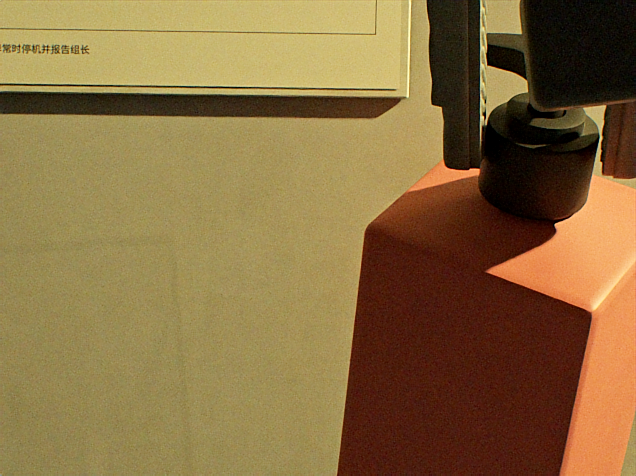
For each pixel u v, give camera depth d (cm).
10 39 66.4
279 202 68.1
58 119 67.4
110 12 66.4
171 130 67.6
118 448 69.3
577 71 30.0
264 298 68.6
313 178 68.0
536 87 30.2
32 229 67.9
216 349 68.9
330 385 69.2
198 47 66.7
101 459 69.3
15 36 66.4
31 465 69.3
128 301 68.5
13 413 68.9
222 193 68.0
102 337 68.6
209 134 67.6
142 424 69.2
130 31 66.5
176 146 67.7
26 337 68.5
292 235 68.3
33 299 68.3
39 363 68.7
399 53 67.0
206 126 67.6
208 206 68.0
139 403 69.1
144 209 68.0
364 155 68.0
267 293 68.6
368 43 66.9
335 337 69.0
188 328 68.7
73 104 67.3
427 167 68.1
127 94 67.0
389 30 66.9
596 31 29.9
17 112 67.3
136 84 66.8
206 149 67.7
